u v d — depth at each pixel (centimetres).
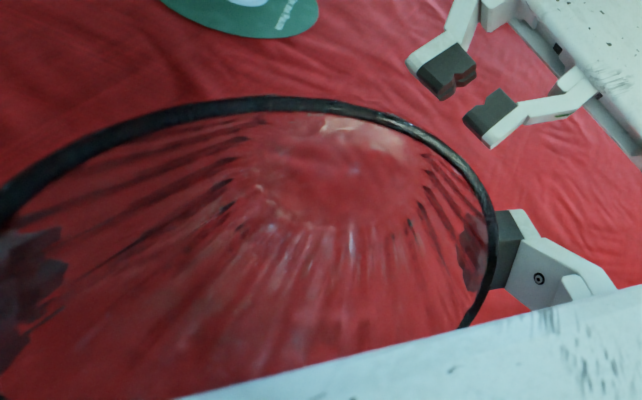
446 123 45.0
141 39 29.0
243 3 35.0
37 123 23.8
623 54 13.7
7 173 22.3
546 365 5.2
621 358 5.9
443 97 12.6
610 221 58.0
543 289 9.1
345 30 41.1
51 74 25.1
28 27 25.3
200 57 31.1
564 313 6.3
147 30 29.5
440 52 11.6
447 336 5.1
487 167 46.4
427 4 51.0
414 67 11.4
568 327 6.0
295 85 35.2
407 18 47.7
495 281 9.4
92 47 27.0
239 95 31.8
